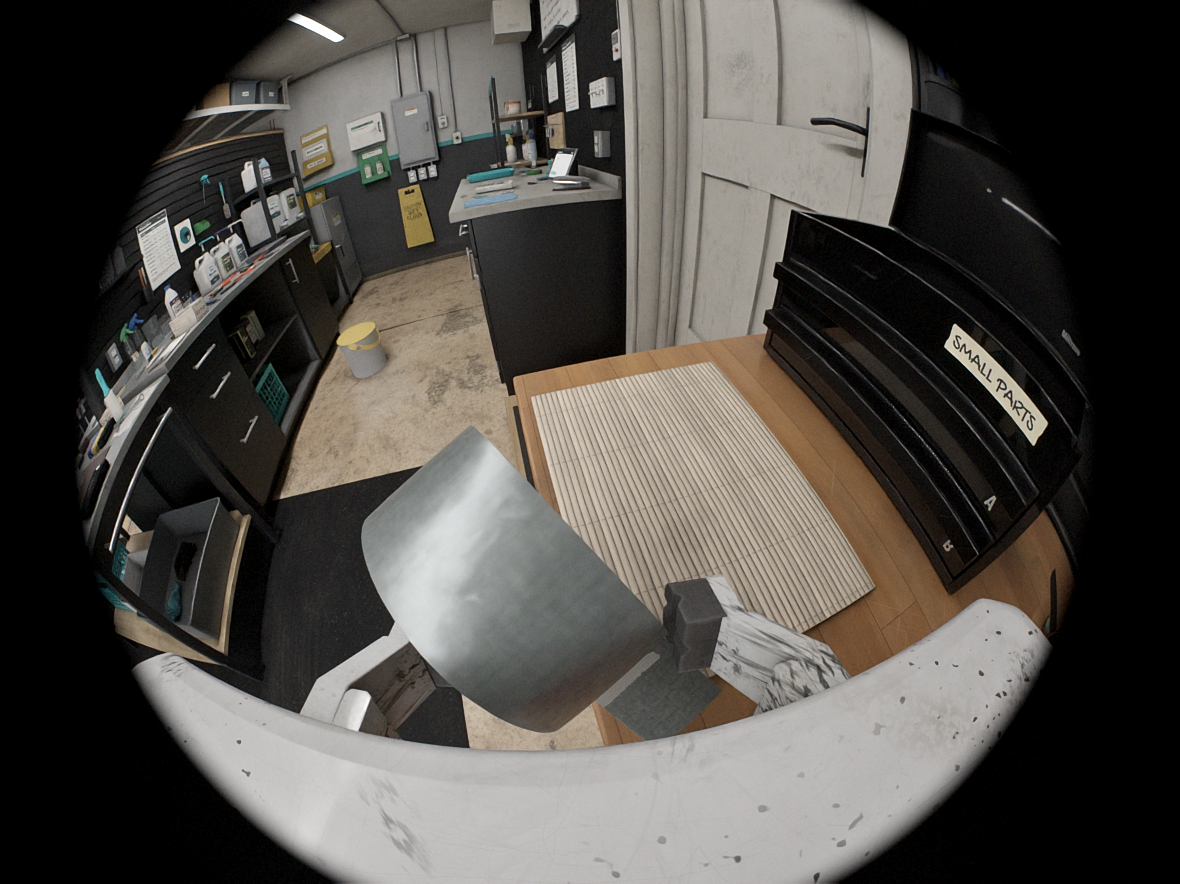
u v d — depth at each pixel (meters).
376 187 2.683
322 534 1.259
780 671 0.053
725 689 0.143
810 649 0.056
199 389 0.898
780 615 0.162
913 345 0.163
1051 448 0.072
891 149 0.257
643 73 0.763
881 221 0.333
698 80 0.722
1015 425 0.097
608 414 0.271
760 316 0.926
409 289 2.948
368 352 1.931
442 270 3.199
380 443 1.613
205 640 0.668
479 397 1.800
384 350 2.219
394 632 0.068
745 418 0.262
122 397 0.606
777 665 0.055
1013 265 0.131
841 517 0.202
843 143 0.437
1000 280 0.152
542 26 1.336
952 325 0.130
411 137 2.387
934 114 0.139
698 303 1.242
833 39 0.283
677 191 1.049
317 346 2.000
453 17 1.512
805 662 0.054
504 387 1.842
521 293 1.427
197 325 0.846
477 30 1.817
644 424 0.262
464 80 2.195
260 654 0.864
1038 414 0.080
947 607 0.142
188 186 0.886
